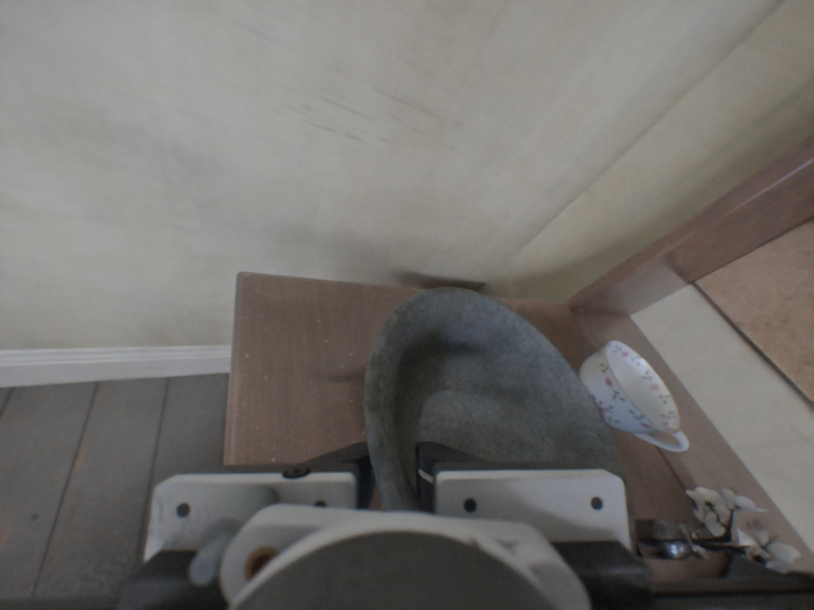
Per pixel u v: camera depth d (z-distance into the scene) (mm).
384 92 345
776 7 381
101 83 276
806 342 343
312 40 290
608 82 408
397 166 433
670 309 463
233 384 155
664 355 467
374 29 295
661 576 215
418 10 291
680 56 403
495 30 322
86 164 328
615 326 448
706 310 427
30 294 455
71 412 640
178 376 771
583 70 385
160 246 443
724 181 417
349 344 203
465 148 437
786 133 371
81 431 631
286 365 174
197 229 435
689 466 319
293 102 330
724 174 418
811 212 327
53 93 274
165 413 715
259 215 442
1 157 304
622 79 409
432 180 471
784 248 360
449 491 62
